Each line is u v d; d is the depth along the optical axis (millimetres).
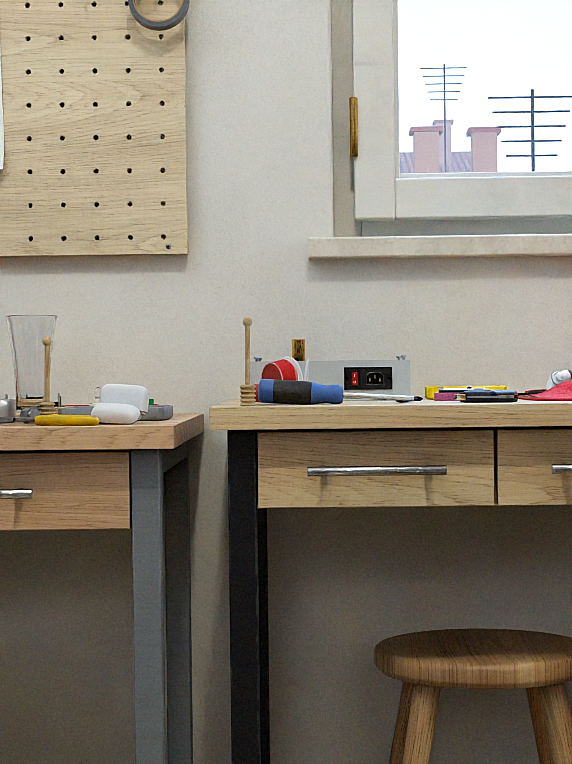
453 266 2421
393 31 2459
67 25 2403
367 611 2425
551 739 2061
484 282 2420
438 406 1943
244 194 2426
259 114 2425
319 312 2425
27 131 2405
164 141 2402
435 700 2069
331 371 2205
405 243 2387
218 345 2428
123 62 2402
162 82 2401
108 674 2433
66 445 1912
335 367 2205
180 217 2402
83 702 2433
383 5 2449
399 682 2425
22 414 2035
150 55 2401
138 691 1942
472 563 2422
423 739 2057
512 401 2004
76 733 2434
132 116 2402
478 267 2420
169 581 2361
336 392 2013
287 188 2425
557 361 2419
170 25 2365
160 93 2401
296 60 2424
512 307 2420
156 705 1941
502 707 2423
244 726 1979
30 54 2405
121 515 1942
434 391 2213
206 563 2429
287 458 1977
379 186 2450
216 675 2430
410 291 2422
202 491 2429
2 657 2435
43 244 2405
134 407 1961
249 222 2426
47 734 2435
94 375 2431
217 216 2427
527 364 2420
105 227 2404
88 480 1943
